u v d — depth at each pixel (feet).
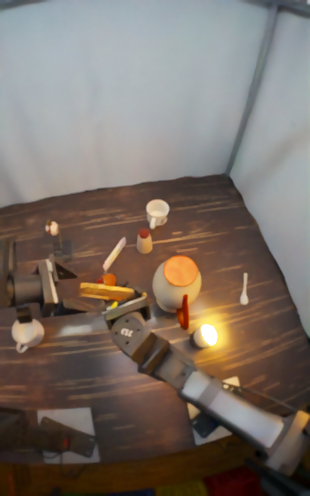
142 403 1.958
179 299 1.969
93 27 1.622
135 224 3.181
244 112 2.741
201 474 3.238
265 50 1.949
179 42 1.897
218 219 3.250
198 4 1.545
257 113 2.587
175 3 1.524
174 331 2.385
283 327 2.368
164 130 2.886
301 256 2.364
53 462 1.508
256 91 2.463
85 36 1.687
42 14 1.383
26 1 1.224
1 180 2.952
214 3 1.540
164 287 1.959
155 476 3.241
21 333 2.254
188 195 3.504
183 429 1.804
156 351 1.196
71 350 2.239
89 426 1.762
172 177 3.669
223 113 2.769
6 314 2.415
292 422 0.710
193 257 2.901
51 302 1.247
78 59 1.882
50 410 1.825
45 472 3.122
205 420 1.785
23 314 1.346
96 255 2.902
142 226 3.163
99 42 1.769
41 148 2.698
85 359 2.193
